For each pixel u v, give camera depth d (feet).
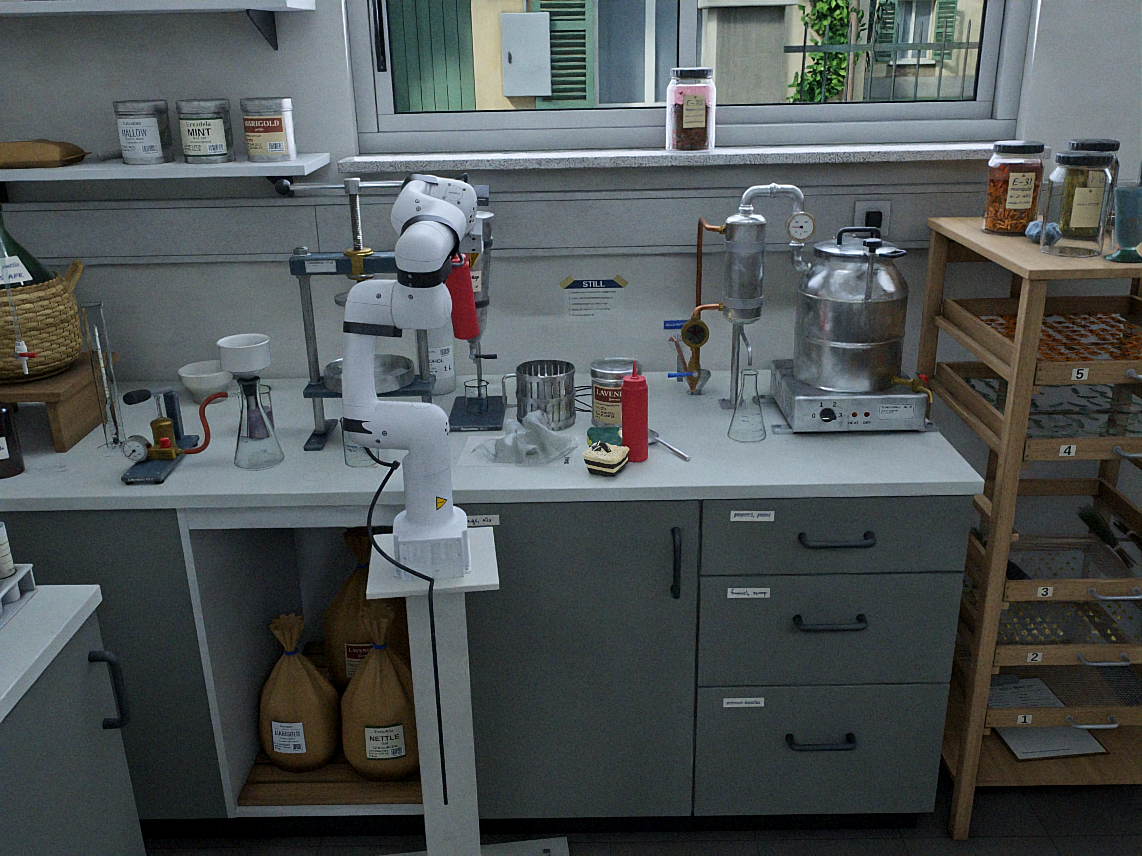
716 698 7.153
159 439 7.035
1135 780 7.642
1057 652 7.147
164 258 8.388
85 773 5.384
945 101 8.344
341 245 8.347
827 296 7.101
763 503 6.634
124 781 5.839
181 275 8.586
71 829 5.227
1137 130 8.160
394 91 8.243
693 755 7.400
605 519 6.677
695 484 6.573
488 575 5.743
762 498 6.630
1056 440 6.603
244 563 7.900
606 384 7.398
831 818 7.796
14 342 7.112
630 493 6.576
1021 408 6.508
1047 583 6.959
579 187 8.326
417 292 5.437
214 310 8.690
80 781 5.329
